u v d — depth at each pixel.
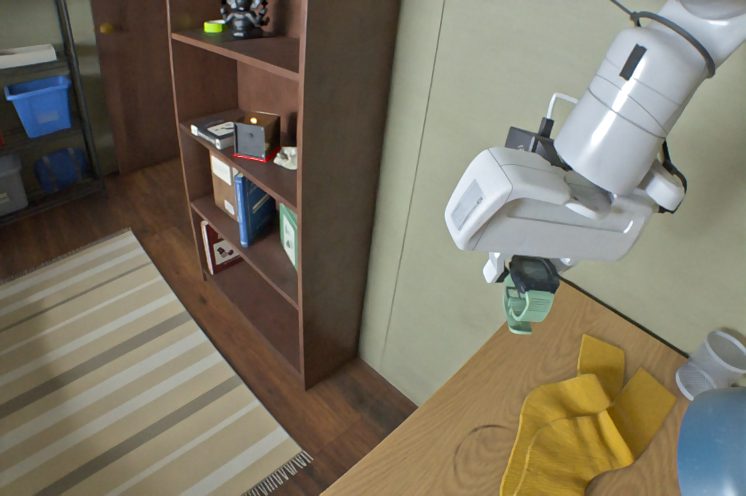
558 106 0.664
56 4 1.634
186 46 1.151
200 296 1.618
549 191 0.273
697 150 0.521
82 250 1.736
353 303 1.277
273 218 1.425
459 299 1.016
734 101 0.459
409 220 1.038
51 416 1.072
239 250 1.267
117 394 1.190
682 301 0.615
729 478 0.170
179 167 2.465
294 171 1.060
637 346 0.636
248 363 1.393
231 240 1.302
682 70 0.210
